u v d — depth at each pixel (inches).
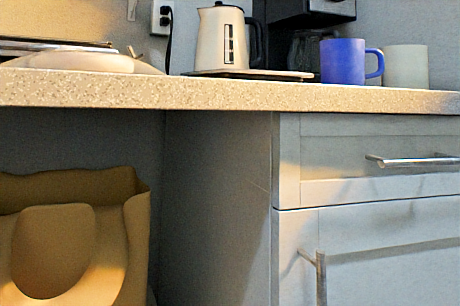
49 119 34.27
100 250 16.49
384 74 24.33
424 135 20.36
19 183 24.08
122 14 37.96
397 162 16.70
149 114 37.88
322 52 22.86
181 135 32.18
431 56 27.20
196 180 27.26
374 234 17.90
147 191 22.02
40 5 35.07
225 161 22.21
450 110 18.60
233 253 20.14
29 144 33.41
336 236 17.06
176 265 30.67
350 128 18.08
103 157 35.71
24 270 18.15
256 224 17.86
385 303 18.05
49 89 11.66
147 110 37.85
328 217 17.01
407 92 17.62
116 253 16.65
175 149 33.80
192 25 40.78
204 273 24.22
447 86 25.88
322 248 16.69
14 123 33.14
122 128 36.70
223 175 22.34
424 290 19.07
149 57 38.54
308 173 17.22
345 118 18.03
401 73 23.14
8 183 23.90
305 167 17.20
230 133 21.80
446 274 19.78
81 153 34.99
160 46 39.12
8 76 11.26
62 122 34.66
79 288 15.07
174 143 34.31
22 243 18.30
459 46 25.28
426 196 19.81
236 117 21.14
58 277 18.56
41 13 35.02
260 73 16.94
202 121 26.96
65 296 14.71
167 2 37.88
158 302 35.71
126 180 27.08
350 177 18.11
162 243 35.92
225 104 13.91
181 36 40.15
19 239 18.26
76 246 19.21
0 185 23.76
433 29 27.21
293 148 16.69
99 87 12.25
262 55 33.34
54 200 24.64
